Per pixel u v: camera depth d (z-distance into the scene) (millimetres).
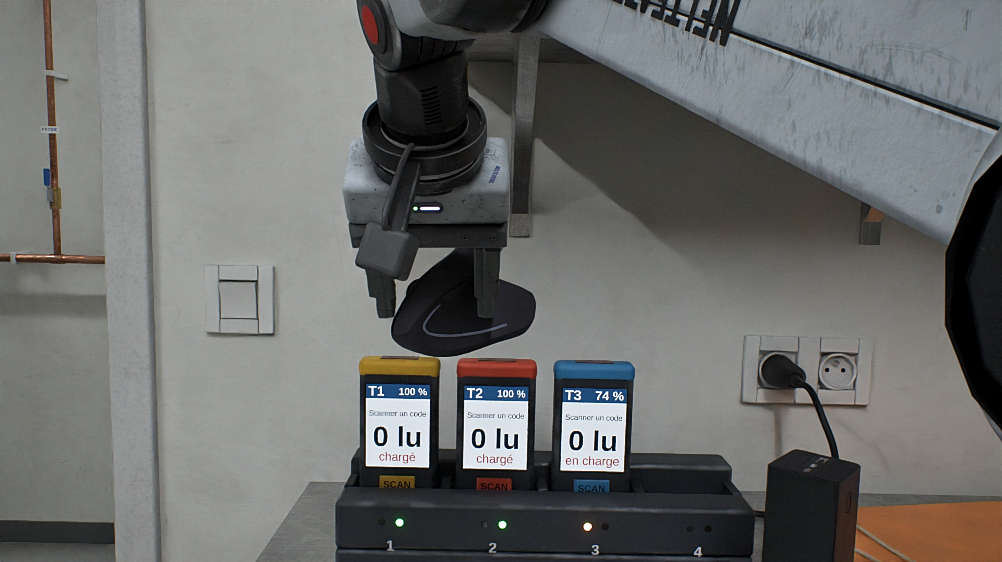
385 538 665
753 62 180
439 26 309
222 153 852
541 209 859
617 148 851
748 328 874
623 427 697
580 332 875
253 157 853
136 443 876
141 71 830
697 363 879
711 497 690
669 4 208
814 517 511
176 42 839
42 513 2620
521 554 668
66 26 2437
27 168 2488
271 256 865
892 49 147
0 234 2512
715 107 192
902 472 893
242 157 853
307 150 852
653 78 215
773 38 174
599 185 856
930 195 141
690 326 874
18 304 2538
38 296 2535
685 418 886
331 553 711
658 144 851
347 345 877
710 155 852
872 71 151
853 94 155
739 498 689
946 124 137
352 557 667
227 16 836
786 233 862
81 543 2625
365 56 840
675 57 206
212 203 859
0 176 2491
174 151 852
